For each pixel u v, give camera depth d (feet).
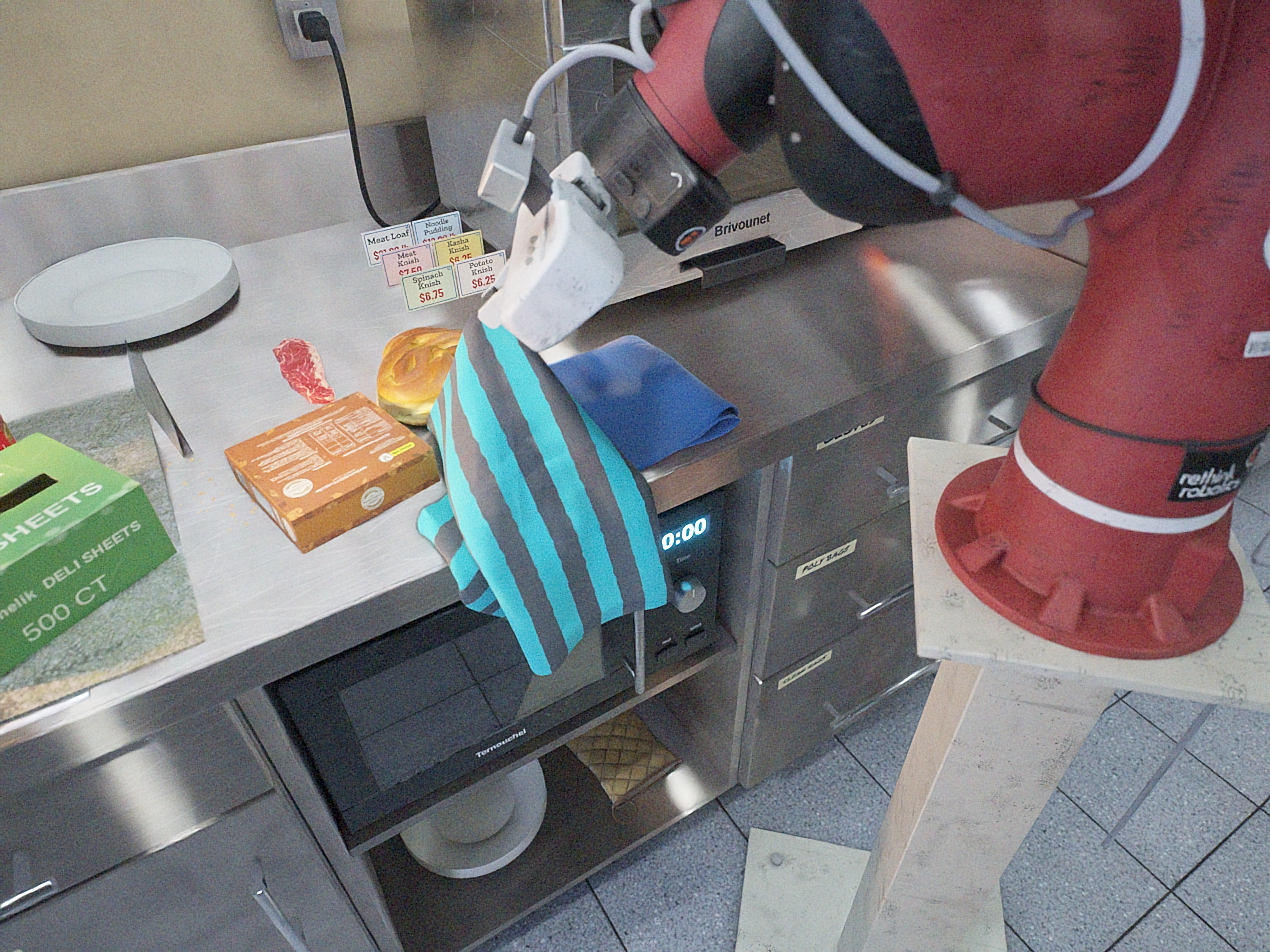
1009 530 1.868
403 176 3.862
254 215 3.607
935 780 2.469
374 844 2.928
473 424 2.073
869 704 4.173
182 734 2.044
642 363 2.672
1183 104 1.320
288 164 3.567
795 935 4.109
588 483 2.211
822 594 3.511
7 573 1.758
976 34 1.166
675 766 4.322
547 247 1.758
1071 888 4.308
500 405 2.085
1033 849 4.471
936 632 1.795
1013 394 3.443
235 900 2.516
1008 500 1.867
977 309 3.092
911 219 1.433
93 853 2.103
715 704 4.033
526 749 3.166
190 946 2.522
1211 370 1.457
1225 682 1.683
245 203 3.561
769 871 4.358
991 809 2.497
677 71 1.587
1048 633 1.760
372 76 3.619
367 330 3.033
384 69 3.630
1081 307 1.644
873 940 3.257
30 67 2.991
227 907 2.514
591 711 3.296
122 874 2.199
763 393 2.670
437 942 3.697
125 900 2.259
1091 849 4.467
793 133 1.368
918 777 2.705
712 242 2.979
